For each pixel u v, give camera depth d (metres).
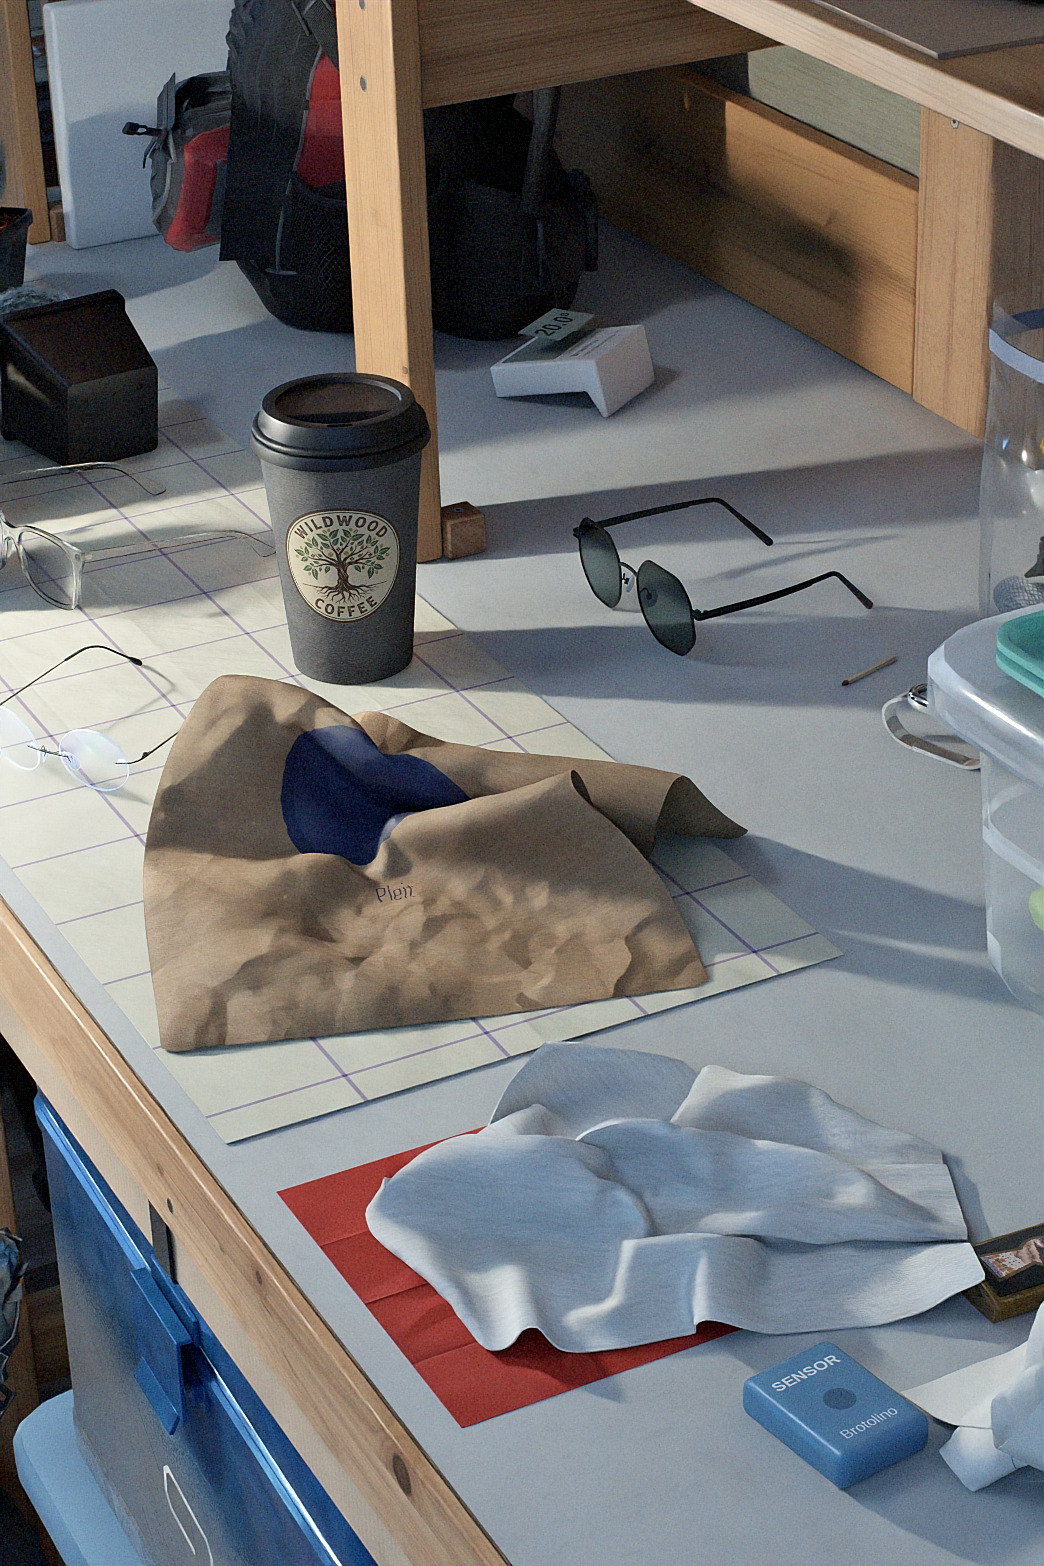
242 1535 1.818
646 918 1.566
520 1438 1.249
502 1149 1.354
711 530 1.992
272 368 2.253
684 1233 1.324
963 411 2.111
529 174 2.226
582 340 2.190
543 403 2.182
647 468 2.080
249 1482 1.776
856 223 2.172
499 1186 1.353
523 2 1.867
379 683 1.818
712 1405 1.263
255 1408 1.728
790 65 2.239
